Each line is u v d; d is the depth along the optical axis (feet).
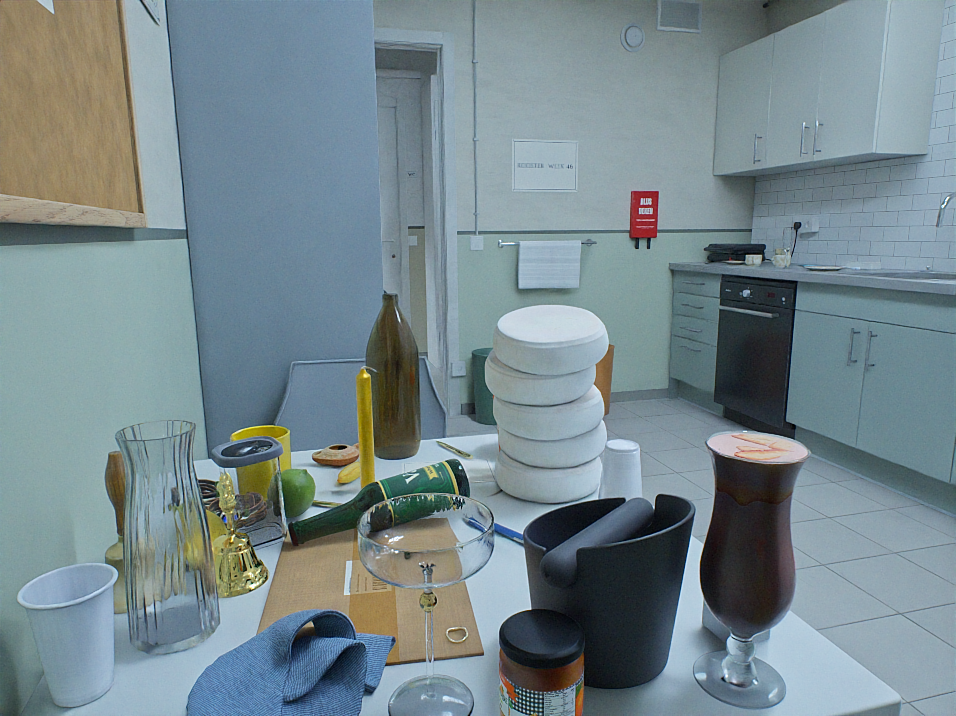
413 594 2.287
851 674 1.874
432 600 1.682
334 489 3.265
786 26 13.128
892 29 9.760
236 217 5.103
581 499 3.118
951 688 5.322
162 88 4.444
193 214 5.020
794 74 11.523
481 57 12.280
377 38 11.709
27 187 1.978
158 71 4.344
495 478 3.255
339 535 2.740
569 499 3.059
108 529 2.714
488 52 12.296
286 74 5.009
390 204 18.309
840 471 10.128
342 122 5.177
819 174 12.486
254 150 5.048
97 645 1.765
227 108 4.946
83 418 2.497
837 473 10.046
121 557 2.232
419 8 11.838
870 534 8.026
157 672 1.908
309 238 5.273
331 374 5.395
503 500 3.114
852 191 11.769
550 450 3.022
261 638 2.004
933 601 6.568
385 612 2.180
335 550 2.610
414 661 1.937
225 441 5.395
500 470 3.176
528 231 13.142
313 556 2.563
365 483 3.209
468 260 12.931
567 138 13.000
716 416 13.193
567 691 1.583
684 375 13.965
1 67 1.850
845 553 7.558
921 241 10.521
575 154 13.078
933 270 10.122
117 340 3.011
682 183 13.832
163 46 4.572
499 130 12.620
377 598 2.264
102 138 2.787
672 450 11.168
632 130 13.324
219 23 4.829
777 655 1.961
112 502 2.233
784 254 12.412
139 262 3.511
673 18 13.087
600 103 13.044
